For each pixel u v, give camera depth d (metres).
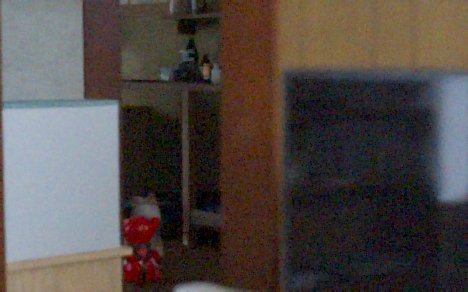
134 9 5.657
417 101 1.315
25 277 2.821
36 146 2.818
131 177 5.407
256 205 1.870
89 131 2.919
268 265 1.858
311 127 1.437
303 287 1.465
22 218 2.804
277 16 1.815
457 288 1.291
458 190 1.281
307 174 1.447
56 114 2.850
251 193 1.876
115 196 2.986
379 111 1.356
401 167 1.338
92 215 2.941
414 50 1.628
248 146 1.874
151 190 5.670
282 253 1.490
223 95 1.910
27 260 2.815
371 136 1.368
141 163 5.438
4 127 2.755
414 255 1.332
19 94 3.171
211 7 5.269
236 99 1.888
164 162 5.584
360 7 1.695
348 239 1.404
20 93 3.173
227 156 1.913
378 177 1.364
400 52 1.646
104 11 3.332
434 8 1.598
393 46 1.655
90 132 2.921
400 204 1.342
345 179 1.402
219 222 4.653
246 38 1.862
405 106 1.328
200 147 5.385
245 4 1.859
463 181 1.276
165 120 5.558
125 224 3.928
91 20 3.304
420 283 1.328
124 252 2.991
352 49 1.711
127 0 5.682
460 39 1.570
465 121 1.269
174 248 4.723
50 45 3.228
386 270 1.364
